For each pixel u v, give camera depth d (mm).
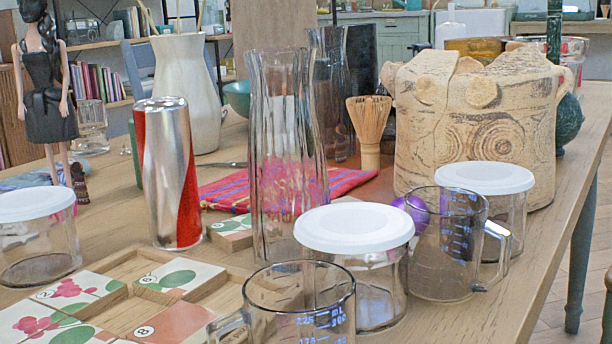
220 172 882
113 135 4051
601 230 2415
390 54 4542
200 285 484
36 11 648
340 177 785
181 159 578
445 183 528
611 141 3826
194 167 599
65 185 829
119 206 753
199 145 977
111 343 406
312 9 1404
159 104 558
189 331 413
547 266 518
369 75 1016
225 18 4556
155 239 601
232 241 585
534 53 625
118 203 766
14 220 506
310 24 1411
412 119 652
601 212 2611
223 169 897
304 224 444
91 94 3472
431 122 630
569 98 818
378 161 830
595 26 3777
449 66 613
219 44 4908
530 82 596
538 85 601
